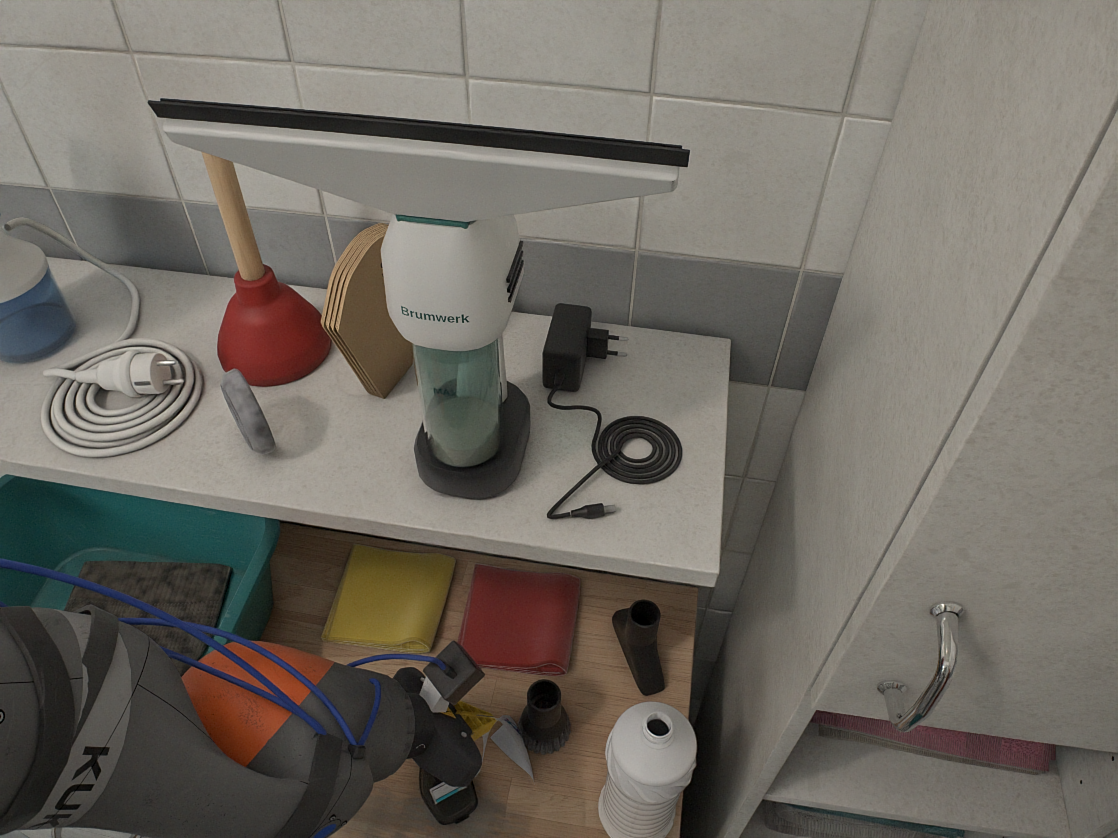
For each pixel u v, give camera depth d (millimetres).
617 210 732
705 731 1279
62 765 463
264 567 969
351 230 798
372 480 680
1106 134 298
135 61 702
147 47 688
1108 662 524
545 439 713
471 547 657
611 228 747
